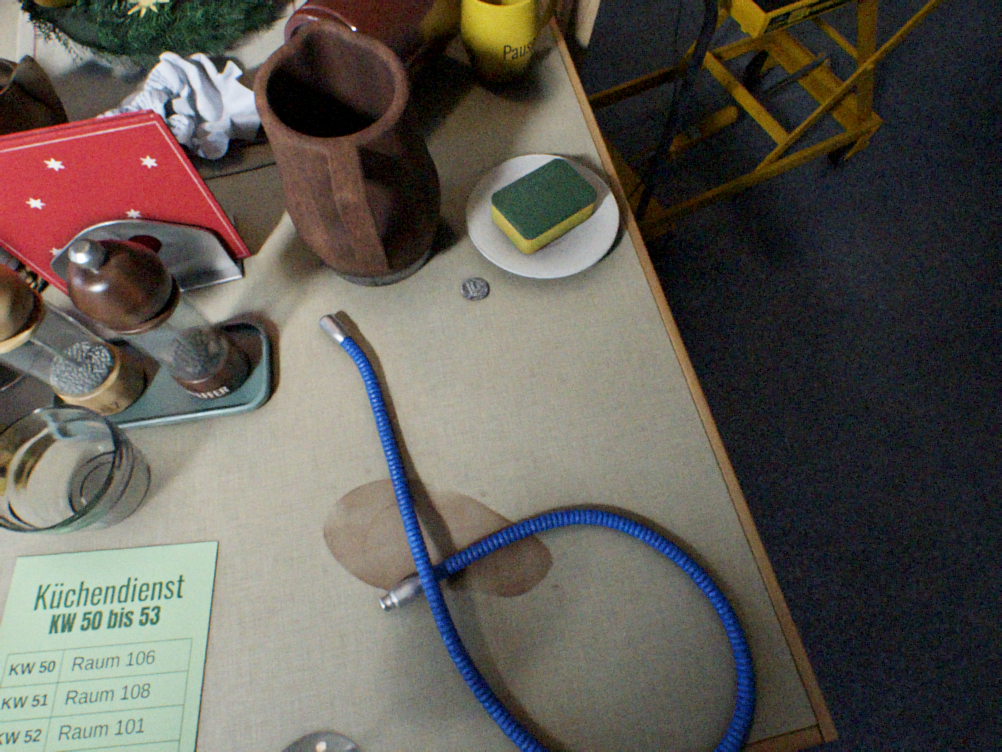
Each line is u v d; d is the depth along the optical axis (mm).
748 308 1385
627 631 416
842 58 1749
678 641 414
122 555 429
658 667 407
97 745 381
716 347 1341
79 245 325
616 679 403
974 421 1278
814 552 1157
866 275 1430
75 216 438
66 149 388
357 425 475
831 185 1545
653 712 396
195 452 463
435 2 556
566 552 437
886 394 1300
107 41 599
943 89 1702
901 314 1386
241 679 399
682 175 1550
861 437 1258
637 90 1522
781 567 1144
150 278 350
